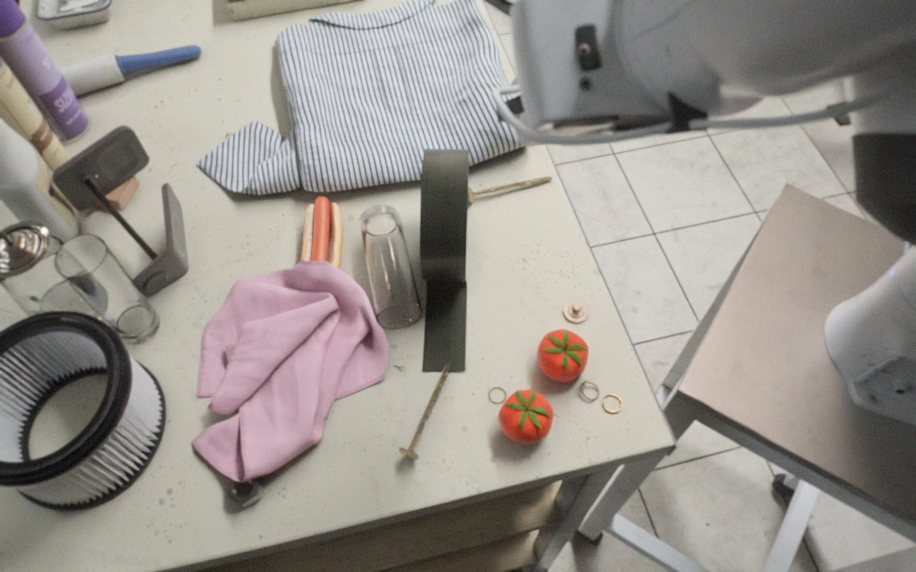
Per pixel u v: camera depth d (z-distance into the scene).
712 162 2.112
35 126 0.838
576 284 0.816
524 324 0.787
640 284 1.875
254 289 0.792
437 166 0.716
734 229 1.973
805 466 0.752
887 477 0.730
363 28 1.056
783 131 2.183
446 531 1.032
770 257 0.888
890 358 0.721
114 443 0.640
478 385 0.747
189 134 0.956
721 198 2.035
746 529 1.522
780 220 0.921
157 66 1.023
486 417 0.727
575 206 2.024
